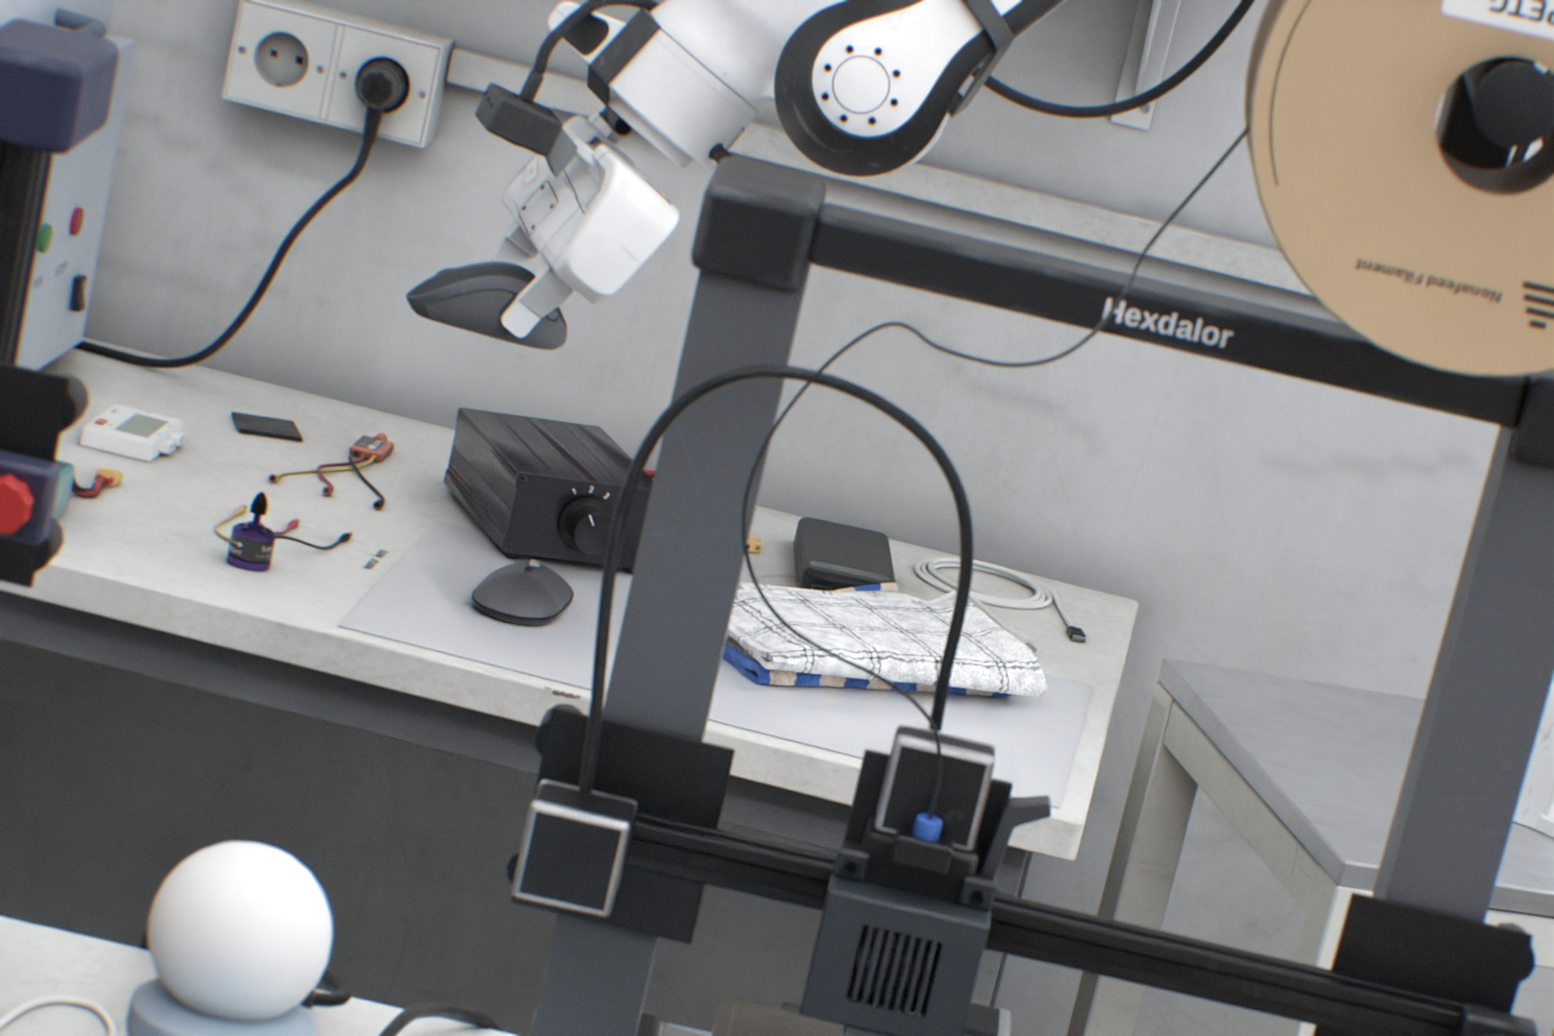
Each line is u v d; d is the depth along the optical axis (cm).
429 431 336.2
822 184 196.7
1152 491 336.0
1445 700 195.9
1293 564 336.2
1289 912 343.1
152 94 336.6
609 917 199.6
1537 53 180.7
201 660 287.3
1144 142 329.4
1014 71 329.1
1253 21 326.3
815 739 284.2
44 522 184.8
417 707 286.5
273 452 320.5
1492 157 189.6
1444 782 196.9
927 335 334.8
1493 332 183.8
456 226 336.6
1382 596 336.1
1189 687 301.8
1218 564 336.8
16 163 185.4
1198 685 302.5
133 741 349.8
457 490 317.4
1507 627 194.9
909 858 190.9
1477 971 198.6
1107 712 305.5
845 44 264.8
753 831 346.1
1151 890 309.0
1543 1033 343.4
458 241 336.9
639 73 274.1
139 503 300.6
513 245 283.8
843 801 281.9
